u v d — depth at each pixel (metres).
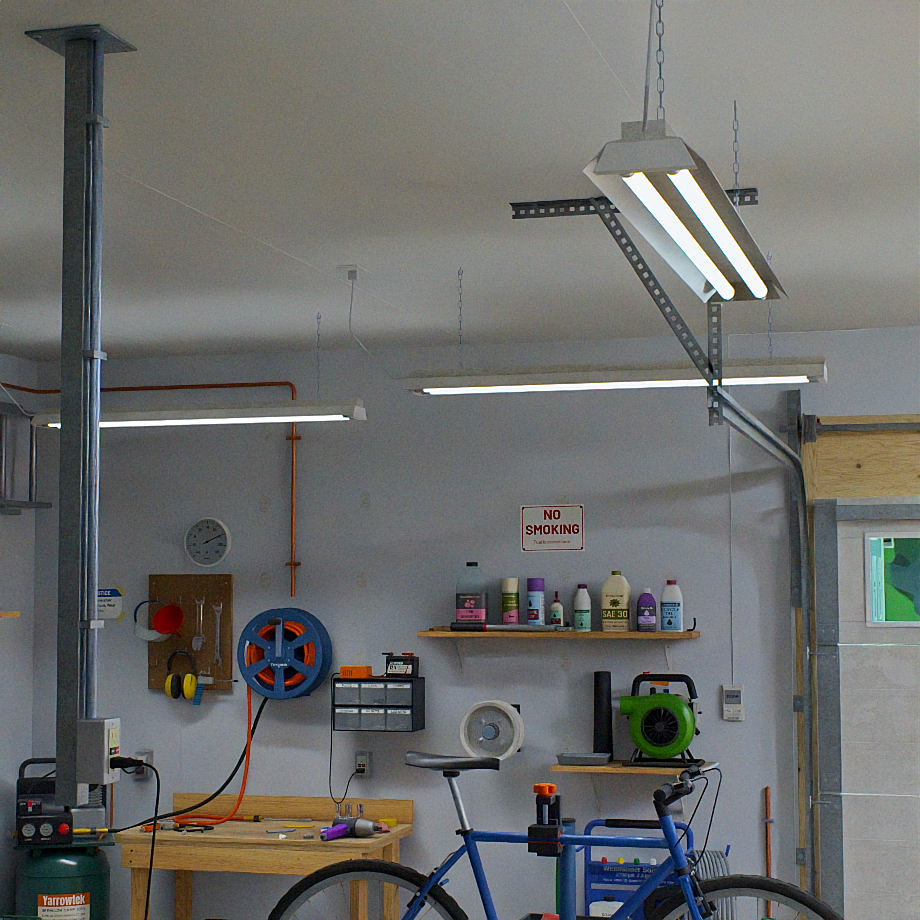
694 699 6.611
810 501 6.545
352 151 3.832
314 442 7.088
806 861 6.364
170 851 6.546
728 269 3.395
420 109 3.494
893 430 6.482
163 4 2.855
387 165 3.962
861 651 6.408
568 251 4.999
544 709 6.762
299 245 4.899
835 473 6.527
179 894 6.978
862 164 3.965
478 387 5.157
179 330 6.541
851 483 6.509
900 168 4.005
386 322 6.354
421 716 6.844
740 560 6.601
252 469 7.151
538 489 6.827
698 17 2.929
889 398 6.495
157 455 7.268
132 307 5.992
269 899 7.007
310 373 7.112
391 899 6.744
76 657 2.941
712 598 6.619
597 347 6.803
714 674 6.598
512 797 6.772
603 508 6.754
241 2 2.846
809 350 6.585
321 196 4.278
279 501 7.111
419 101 3.435
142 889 6.630
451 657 6.873
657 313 6.160
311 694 7.018
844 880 6.369
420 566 6.933
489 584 6.854
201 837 6.515
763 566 6.576
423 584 6.925
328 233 4.732
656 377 4.986
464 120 3.578
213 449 7.203
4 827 7.110
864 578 6.423
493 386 5.101
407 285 5.564
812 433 6.444
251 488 7.147
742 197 4.234
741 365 4.969
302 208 4.415
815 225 4.644
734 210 2.700
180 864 6.532
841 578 6.445
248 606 7.116
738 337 6.659
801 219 4.566
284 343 6.904
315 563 7.051
